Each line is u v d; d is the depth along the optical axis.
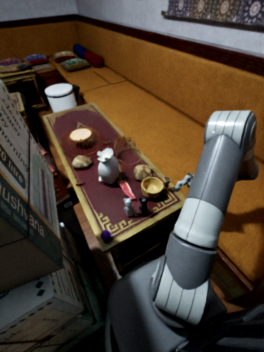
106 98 2.077
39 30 3.126
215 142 0.395
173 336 0.429
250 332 0.263
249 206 1.017
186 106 1.674
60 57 3.084
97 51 2.956
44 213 0.358
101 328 1.011
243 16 1.070
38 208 0.334
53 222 0.400
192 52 1.407
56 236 0.388
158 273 0.389
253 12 1.024
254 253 0.844
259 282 0.779
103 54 2.800
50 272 0.361
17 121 0.377
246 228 0.929
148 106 1.897
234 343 0.250
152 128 1.605
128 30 2.020
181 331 0.435
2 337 0.331
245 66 1.115
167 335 0.431
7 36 2.976
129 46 2.097
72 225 1.459
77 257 1.026
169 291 0.361
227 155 0.377
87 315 0.687
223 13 1.159
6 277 0.307
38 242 0.284
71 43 3.474
